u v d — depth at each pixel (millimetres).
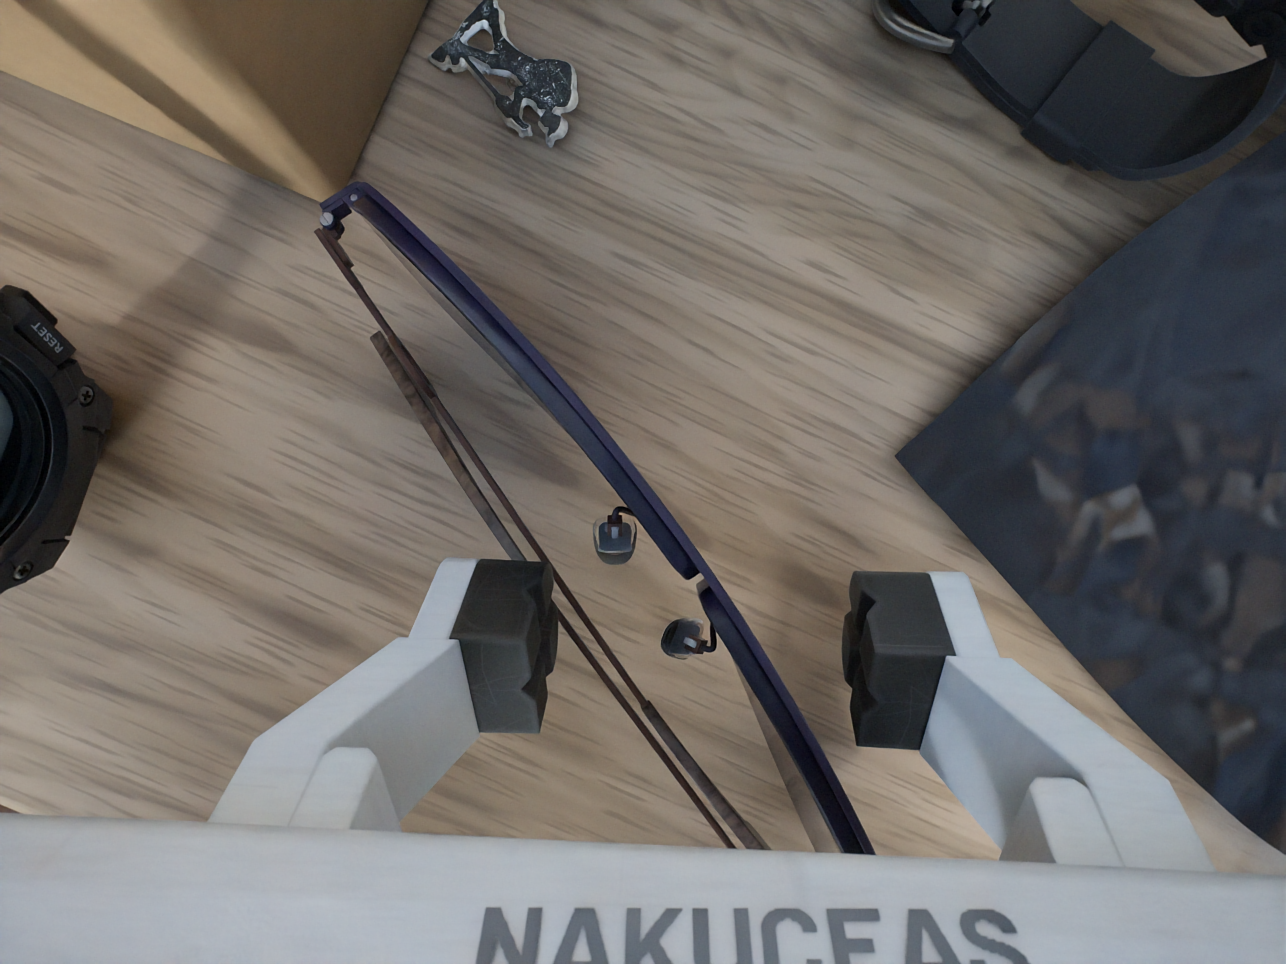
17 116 148
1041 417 155
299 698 147
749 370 155
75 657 145
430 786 101
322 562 148
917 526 157
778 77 158
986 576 157
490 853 65
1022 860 78
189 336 148
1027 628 157
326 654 148
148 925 60
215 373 148
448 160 153
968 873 63
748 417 155
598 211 155
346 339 150
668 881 63
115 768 144
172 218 149
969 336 159
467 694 101
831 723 154
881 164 159
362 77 139
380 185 152
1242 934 59
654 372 154
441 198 153
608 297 154
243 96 110
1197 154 142
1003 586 157
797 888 62
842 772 154
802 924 59
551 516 152
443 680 96
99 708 145
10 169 147
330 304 150
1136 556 156
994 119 161
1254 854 159
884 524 156
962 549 157
